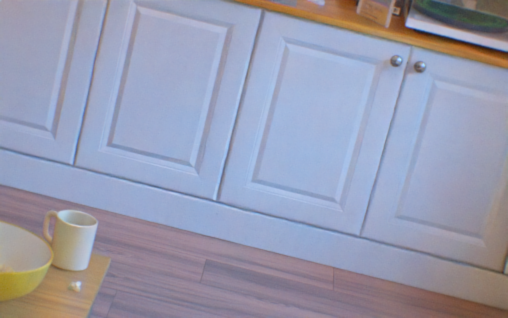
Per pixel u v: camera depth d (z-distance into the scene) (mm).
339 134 4493
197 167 4556
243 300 4200
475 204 4527
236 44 4434
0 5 4449
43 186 4599
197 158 4551
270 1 4379
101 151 4558
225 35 4437
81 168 4597
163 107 4505
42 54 4483
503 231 4545
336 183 4537
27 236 2830
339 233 4591
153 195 4583
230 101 4485
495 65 4383
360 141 4497
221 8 4406
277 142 4513
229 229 4598
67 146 4560
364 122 4480
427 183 4518
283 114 4487
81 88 4504
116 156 4558
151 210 4598
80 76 4494
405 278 4606
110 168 4571
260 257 4543
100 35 4611
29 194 4585
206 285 4239
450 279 4597
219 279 4303
